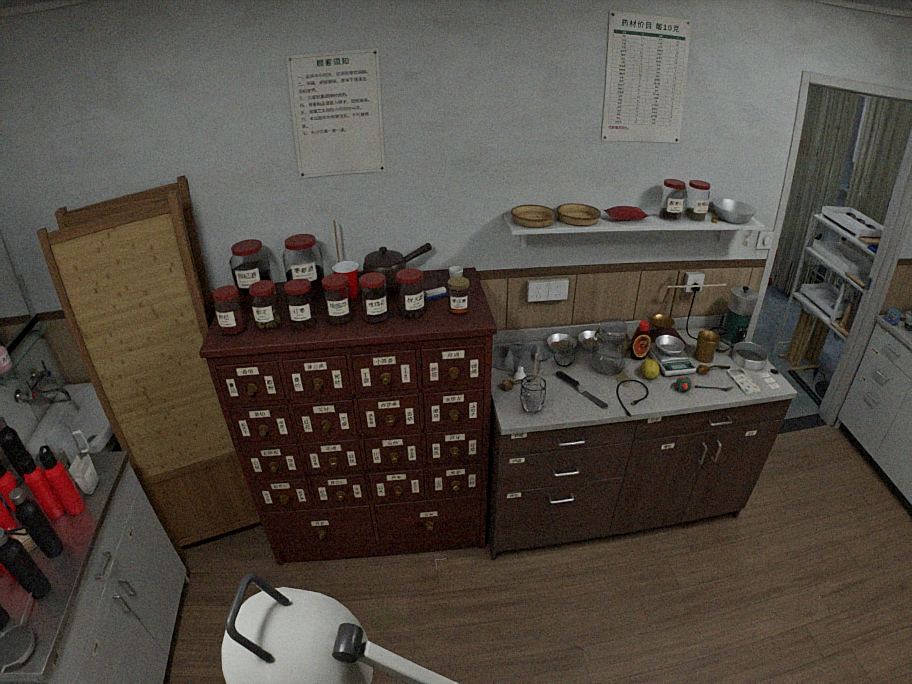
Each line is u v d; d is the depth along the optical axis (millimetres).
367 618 2223
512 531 2343
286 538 2337
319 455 2084
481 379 1976
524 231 1991
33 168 1742
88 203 1865
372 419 2015
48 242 1530
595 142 2010
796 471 2830
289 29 1656
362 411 1990
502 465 2103
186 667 1969
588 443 2098
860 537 2389
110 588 1602
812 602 2125
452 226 2138
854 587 2151
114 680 1483
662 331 2476
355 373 1895
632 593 2286
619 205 2166
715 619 2131
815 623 2033
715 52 1838
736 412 2125
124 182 1850
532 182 2075
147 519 1986
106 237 1633
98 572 1547
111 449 2082
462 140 1954
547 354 2358
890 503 2547
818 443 3006
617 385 2176
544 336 2450
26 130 1658
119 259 1690
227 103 1763
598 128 1980
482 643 2122
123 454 1856
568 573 2398
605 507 2338
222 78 1711
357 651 603
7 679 1136
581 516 2349
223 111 1776
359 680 638
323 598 694
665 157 2069
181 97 1721
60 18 1474
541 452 2091
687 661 1981
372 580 2387
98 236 1617
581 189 2112
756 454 2302
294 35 1670
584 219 1996
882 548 2309
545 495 2236
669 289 2414
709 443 2211
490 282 2290
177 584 2160
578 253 2267
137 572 1821
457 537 2482
